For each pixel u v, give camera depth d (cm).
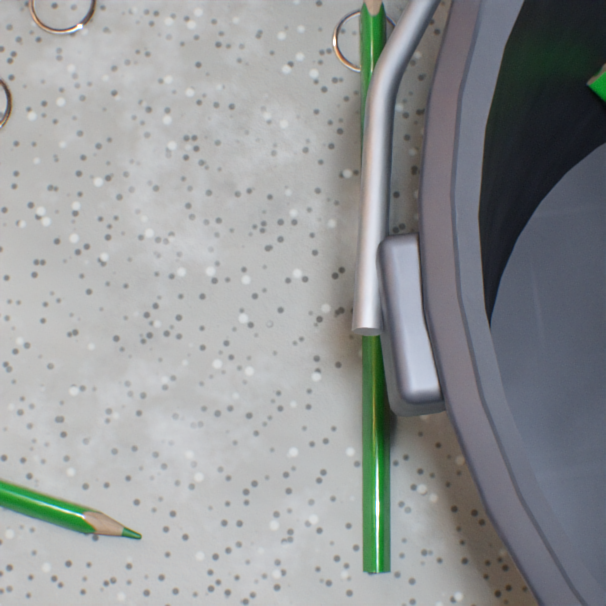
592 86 41.5
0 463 47.0
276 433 47.3
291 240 48.2
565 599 26.7
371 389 46.7
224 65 49.0
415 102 48.9
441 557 46.8
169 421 47.3
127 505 46.9
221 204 48.3
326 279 48.0
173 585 46.5
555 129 42.7
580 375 47.3
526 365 47.3
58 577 46.5
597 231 48.0
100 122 48.7
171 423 47.3
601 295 47.6
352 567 46.7
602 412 47.1
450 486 47.1
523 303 47.6
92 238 48.1
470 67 29.4
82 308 47.8
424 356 28.7
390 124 31.0
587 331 47.5
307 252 48.1
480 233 31.4
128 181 48.4
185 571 46.6
